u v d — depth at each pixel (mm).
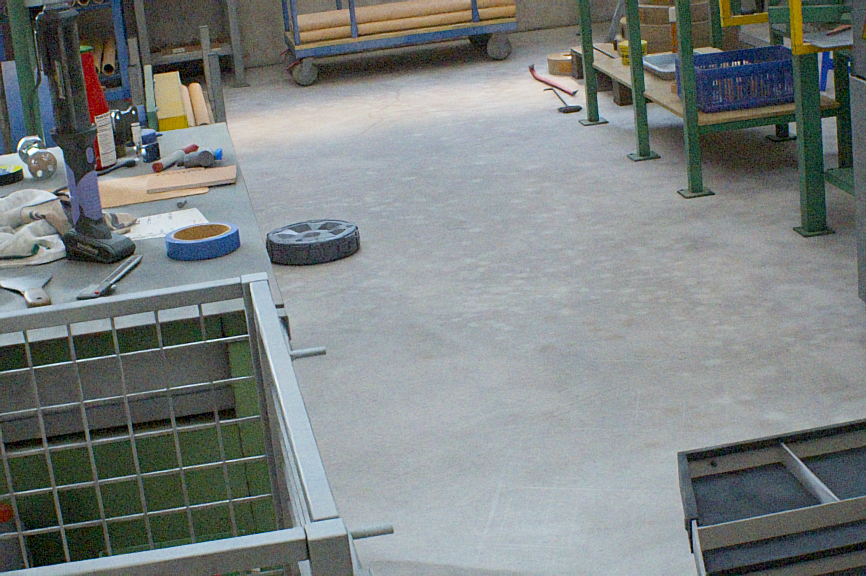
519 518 3403
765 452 1748
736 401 3872
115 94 7899
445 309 4753
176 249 2269
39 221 2373
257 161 6860
